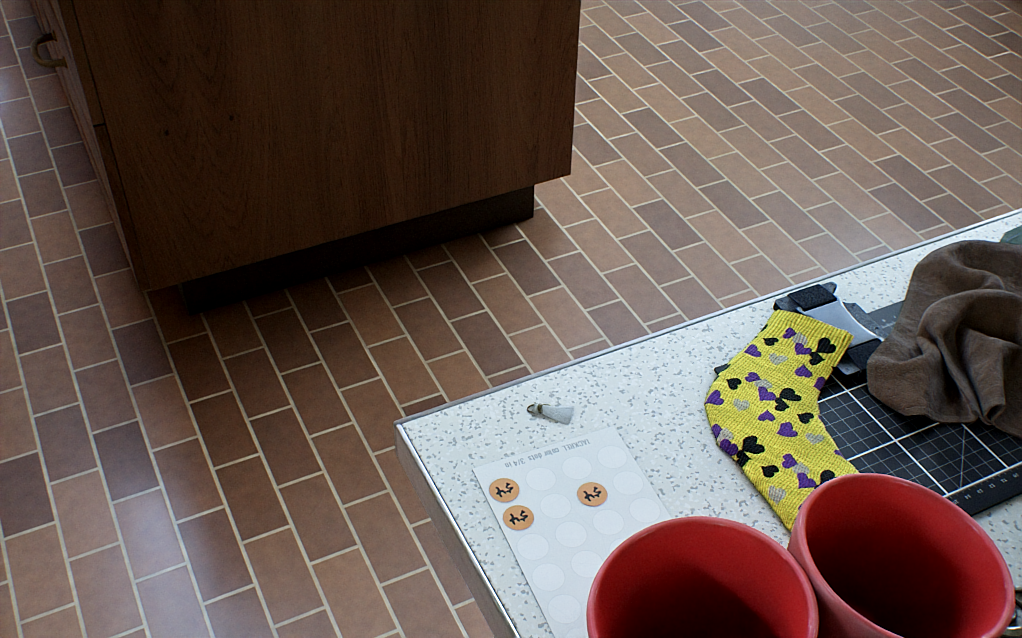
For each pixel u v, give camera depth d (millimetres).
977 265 857
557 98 1964
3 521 1618
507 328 1932
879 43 2683
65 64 1790
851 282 854
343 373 1847
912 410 735
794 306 817
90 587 1538
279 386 1823
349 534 1609
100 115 1609
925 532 592
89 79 1568
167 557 1576
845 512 594
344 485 1675
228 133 1717
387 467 1701
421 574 1561
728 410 743
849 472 701
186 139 1692
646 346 799
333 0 1656
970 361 767
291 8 1634
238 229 1838
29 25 2690
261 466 1700
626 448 727
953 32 2728
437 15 1751
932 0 2850
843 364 774
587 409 754
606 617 553
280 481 1679
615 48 2647
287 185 1826
